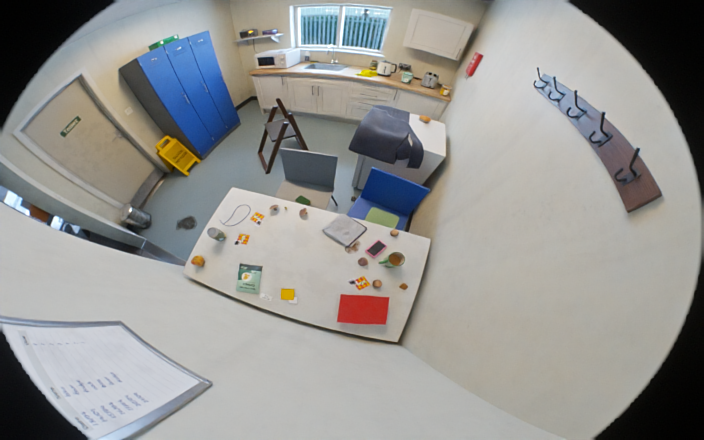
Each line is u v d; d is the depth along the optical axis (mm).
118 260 517
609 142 124
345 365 460
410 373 454
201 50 892
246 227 1014
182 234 1701
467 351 430
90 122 604
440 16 617
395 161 1320
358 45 3847
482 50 714
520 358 245
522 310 333
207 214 1805
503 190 593
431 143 1221
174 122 1351
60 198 523
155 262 880
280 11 876
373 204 1440
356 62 1720
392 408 231
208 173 2009
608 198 163
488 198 687
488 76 714
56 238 217
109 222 1196
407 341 827
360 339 849
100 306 190
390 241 1031
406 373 452
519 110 486
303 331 751
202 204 1846
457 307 619
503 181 602
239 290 874
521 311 335
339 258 981
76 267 224
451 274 777
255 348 414
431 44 1038
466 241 764
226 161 2088
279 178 2012
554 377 126
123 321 209
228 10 682
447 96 1543
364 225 1055
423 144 1207
